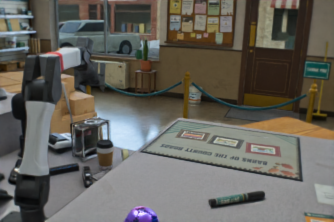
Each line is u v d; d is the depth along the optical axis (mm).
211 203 637
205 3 5548
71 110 2777
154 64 6254
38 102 811
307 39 5050
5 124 1243
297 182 749
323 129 2125
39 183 789
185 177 765
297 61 5214
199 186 725
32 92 815
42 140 814
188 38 5839
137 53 6344
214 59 5762
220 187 722
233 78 5715
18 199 808
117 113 5080
